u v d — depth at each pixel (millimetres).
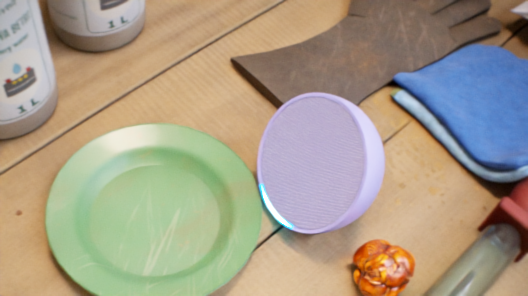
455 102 500
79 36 511
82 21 494
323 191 407
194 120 498
